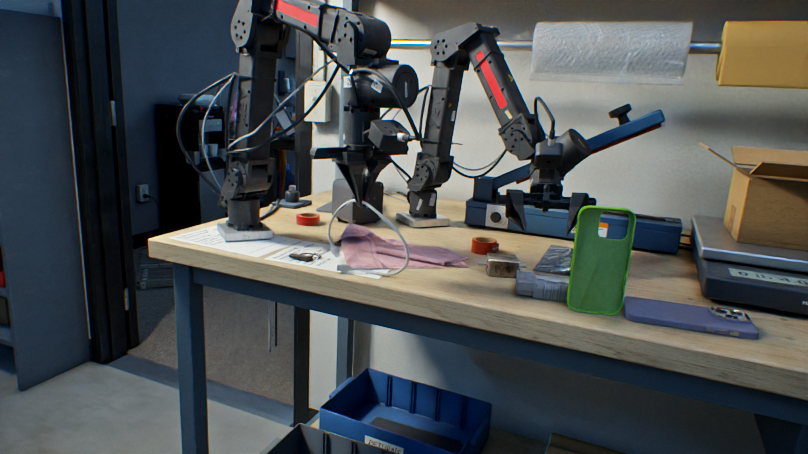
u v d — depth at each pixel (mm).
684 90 1311
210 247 1036
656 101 1340
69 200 2251
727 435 1424
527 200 1025
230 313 3016
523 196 1036
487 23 1467
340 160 866
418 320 909
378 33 829
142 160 4031
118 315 2459
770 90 1242
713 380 741
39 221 2150
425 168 1229
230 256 997
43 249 2181
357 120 848
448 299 836
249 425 2038
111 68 2266
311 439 1439
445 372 1727
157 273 3582
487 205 1261
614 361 790
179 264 1095
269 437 1974
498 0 1444
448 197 1609
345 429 1489
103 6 2219
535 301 840
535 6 1410
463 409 1622
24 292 2137
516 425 1663
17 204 2065
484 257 1054
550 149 974
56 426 1979
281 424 2053
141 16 3851
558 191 1019
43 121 2109
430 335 905
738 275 860
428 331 905
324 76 1691
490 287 892
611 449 1492
